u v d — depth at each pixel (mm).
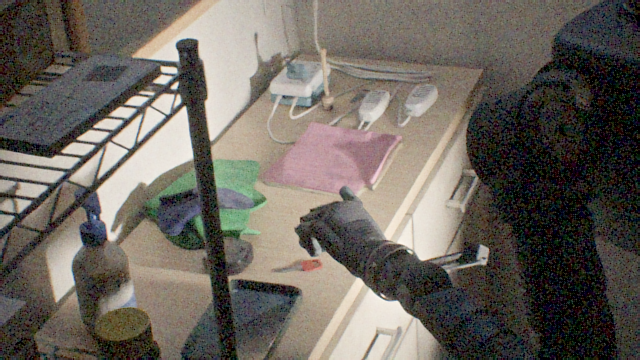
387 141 1806
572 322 1026
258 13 2009
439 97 1965
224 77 1912
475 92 2010
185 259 1581
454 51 2088
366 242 1329
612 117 1062
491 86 2093
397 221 1652
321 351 1409
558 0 1968
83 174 1543
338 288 1492
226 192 1679
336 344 1435
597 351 1031
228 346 1158
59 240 1507
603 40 1066
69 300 1516
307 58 2157
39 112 923
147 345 1123
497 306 2322
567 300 1025
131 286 1434
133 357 1116
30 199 827
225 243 1567
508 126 1012
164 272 1557
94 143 897
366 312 1533
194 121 1037
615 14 1119
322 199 1695
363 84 2030
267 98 2016
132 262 1585
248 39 1983
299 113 1954
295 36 2179
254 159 1821
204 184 1068
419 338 1808
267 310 1454
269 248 1589
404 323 1717
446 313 1195
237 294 1491
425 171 1762
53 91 957
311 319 1437
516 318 2318
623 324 2230
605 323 1036
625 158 1068
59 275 1517
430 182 1769
